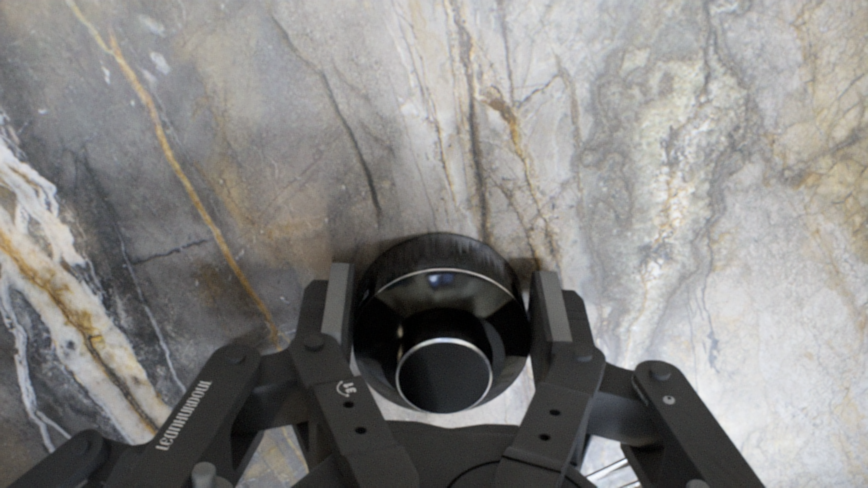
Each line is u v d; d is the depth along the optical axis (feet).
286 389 0.797
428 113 0.881
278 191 0.917
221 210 0.926
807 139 0.902
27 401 1.034
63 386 1.025
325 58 0.854
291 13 0.833
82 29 0.836
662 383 0.787
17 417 1.044
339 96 0.872
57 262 0.950
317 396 0.727
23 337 0.993
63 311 0.978
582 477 0.698
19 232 0.933
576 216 0.937
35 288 0.964
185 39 0.843
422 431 0.731
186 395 0.747
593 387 0.778
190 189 0.914
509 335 0.900
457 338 0.862
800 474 1.109
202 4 0.828
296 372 0.787
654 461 0.802
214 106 0.874
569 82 0.870
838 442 1.086
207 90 0.866
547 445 0.693
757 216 0.941
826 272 0.975
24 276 0.957
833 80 0.874
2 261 0.948
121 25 0.835
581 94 0.875
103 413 1.044
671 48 0.856
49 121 0.877
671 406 0.762
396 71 0.861
